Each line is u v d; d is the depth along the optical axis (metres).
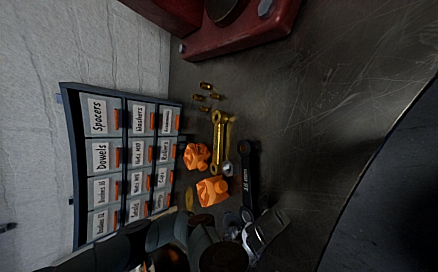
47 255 0.492
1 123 0.354
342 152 0.133
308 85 0.152
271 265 0.196
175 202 0.494
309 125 0.152
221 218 0.281
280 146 0.177
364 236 0.706
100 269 0.059
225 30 0.209
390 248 0.660
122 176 0.388
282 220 0.166
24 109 0.361
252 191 0.199
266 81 0.191
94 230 0.389
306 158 0.155
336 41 0.137
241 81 0.228
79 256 0.059
